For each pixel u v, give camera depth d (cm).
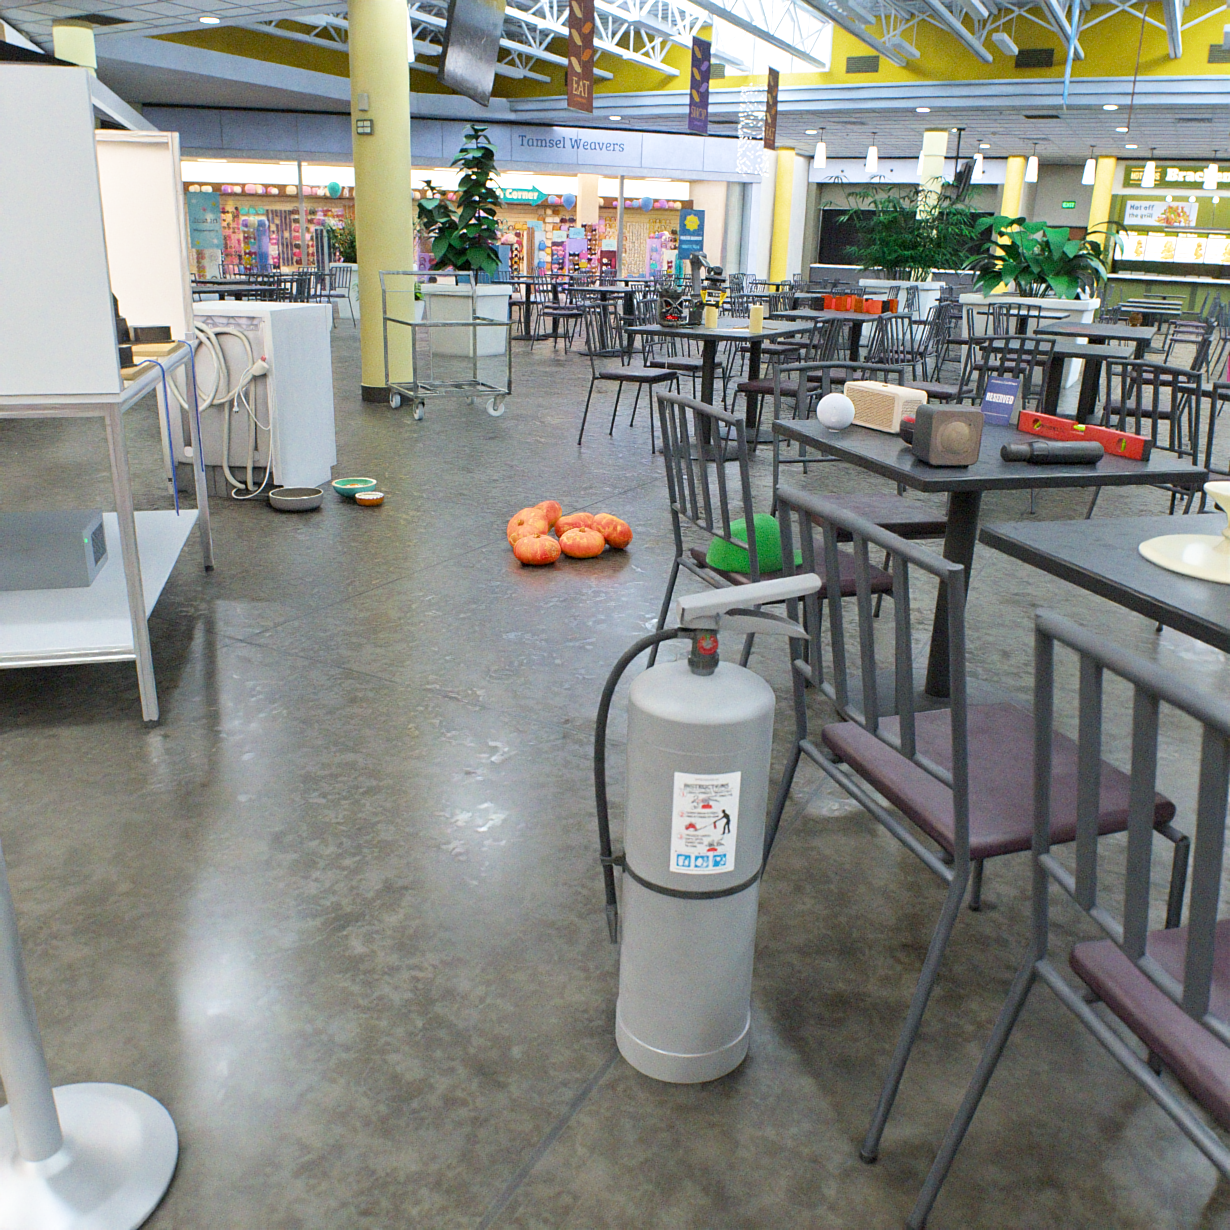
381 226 759.5
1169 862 214.5
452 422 720.6
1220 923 117.9
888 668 313.0
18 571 285.7
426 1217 130.7
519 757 251.8
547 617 347.3
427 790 235.2
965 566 266.4
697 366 689.7
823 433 264.8
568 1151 141.4
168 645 313.5
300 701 278.3
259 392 474.1
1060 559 160.0
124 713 267.7
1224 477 376.2
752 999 172.0
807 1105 150.4
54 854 205.3
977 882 194.6
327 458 532.2
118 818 219.1
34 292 221.0
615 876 205.1
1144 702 86.0
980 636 342.0
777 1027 165.8
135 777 236.1
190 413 365.0
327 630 329.7
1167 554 158.7
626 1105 149.5
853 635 339.4
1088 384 747.9
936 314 802.0
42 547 285.3
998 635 343.4
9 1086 124.7
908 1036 135.9
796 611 160.5
